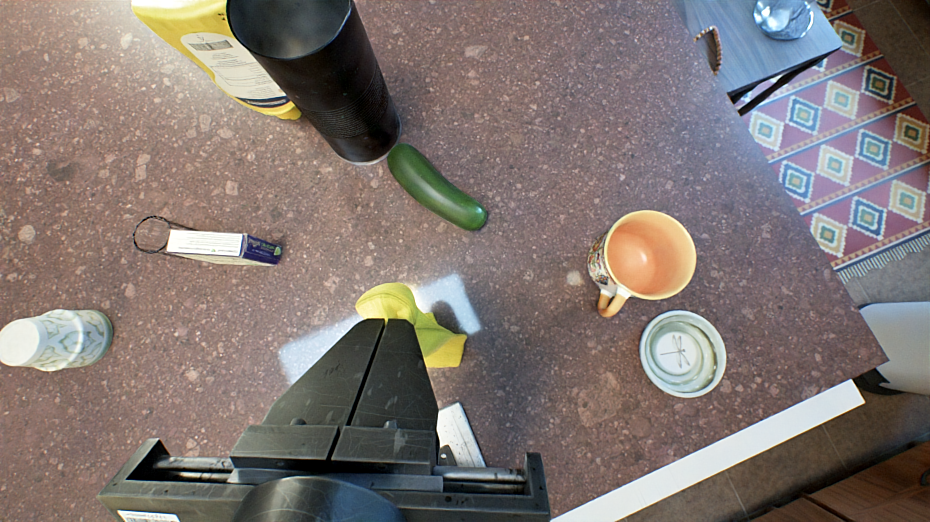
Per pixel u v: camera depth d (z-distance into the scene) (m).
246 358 0.433
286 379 0.428
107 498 0.117
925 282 1.129
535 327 0.432
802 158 1.199
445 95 0.485
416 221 0.457
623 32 0.495
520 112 0.479
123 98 0.494
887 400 1.075
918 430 1.059
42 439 0.423
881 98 1.228
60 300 0.450
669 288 0.363
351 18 0.286
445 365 0.417
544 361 0.425
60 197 0.472
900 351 0.953
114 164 0.478
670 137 0.468
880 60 1.251
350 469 0.123
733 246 0.443
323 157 0.474
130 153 0.481
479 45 0.496
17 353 0.374
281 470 0.124
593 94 0.481
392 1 0.511
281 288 0.446
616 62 0.488
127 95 0.495
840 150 1.201
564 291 0.438
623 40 0.493
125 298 0.448
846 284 1.133
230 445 0.417
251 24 0.311
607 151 0.467
